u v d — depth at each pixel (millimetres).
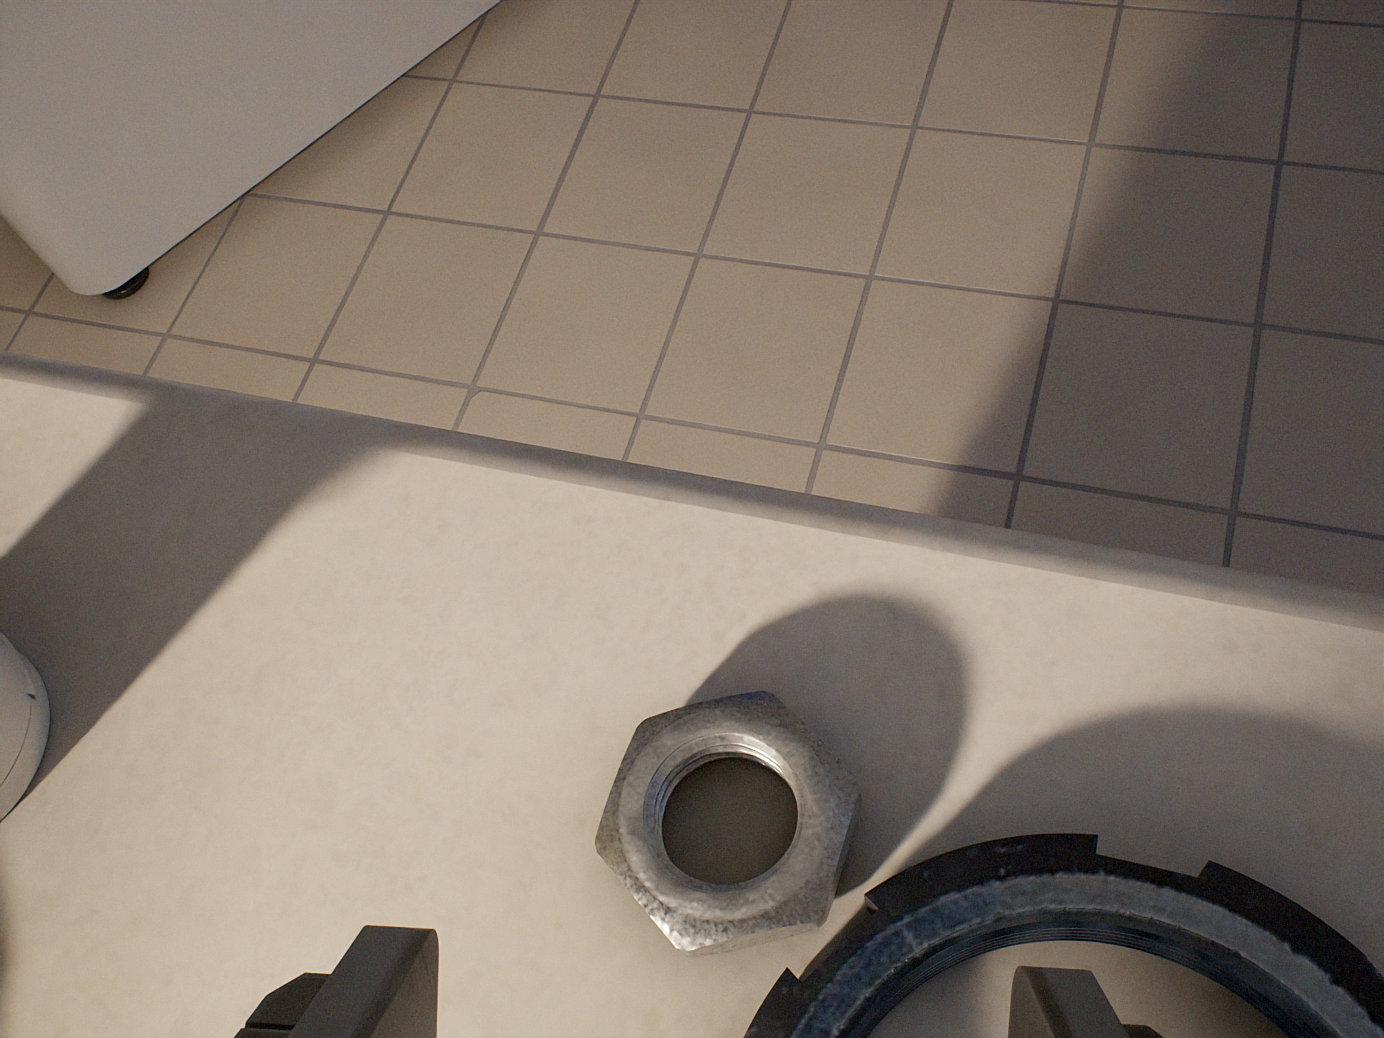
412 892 210
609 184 1502
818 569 227
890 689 214
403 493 247
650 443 1327
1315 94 1408
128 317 1516
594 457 249
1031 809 202
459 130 1579
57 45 1289
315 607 238
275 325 1477
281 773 224
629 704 220
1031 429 1269
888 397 1309
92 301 1537
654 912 194
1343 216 1329
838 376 1331
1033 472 1245
